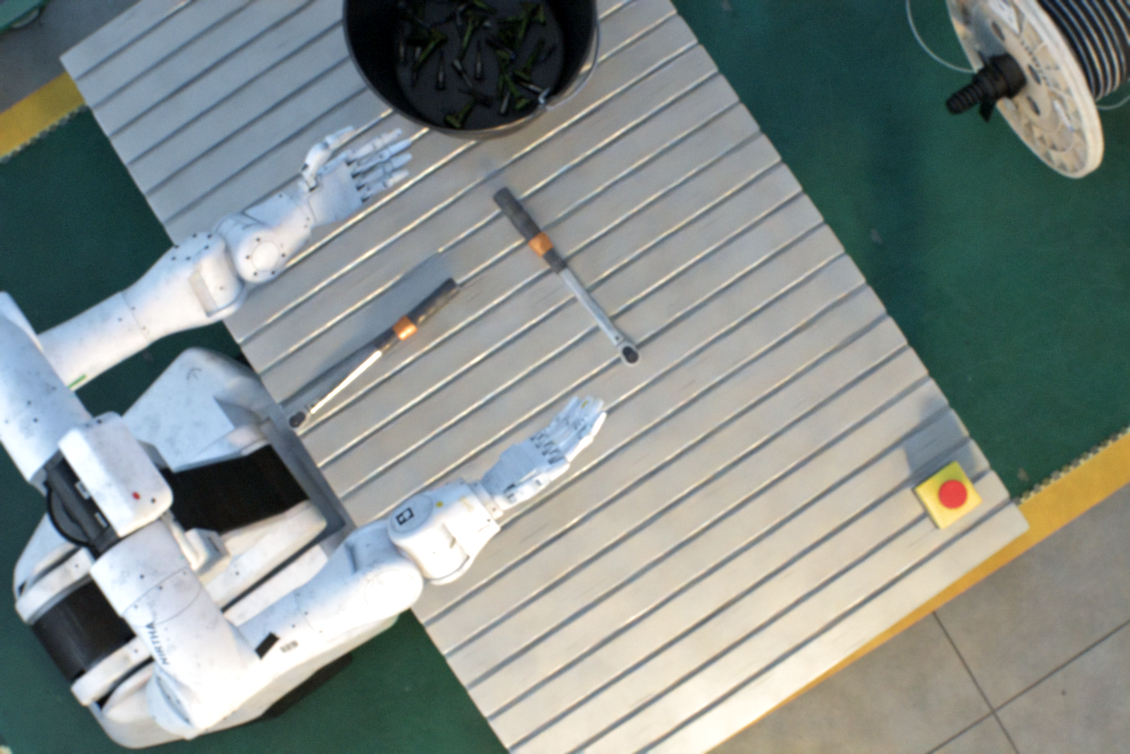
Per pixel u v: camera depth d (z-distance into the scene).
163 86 2.666
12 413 2.073
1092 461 3.419
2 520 3.406
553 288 2.645
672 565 2.617
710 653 2.608
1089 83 2.867
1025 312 3.440
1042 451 3.421
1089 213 3.454
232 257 2.470
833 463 2.628
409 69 2.664
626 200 2.655
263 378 2.635
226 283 2.463
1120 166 3.461
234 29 2.672
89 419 2.112
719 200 2.667
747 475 2.626
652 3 2.676
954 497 2.546
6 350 2.086
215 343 3.432
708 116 2.664
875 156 3.461
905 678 3.394
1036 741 3.386
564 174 2.669
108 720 3.048
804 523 2.622
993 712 3.394
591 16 2.466
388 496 2.623
